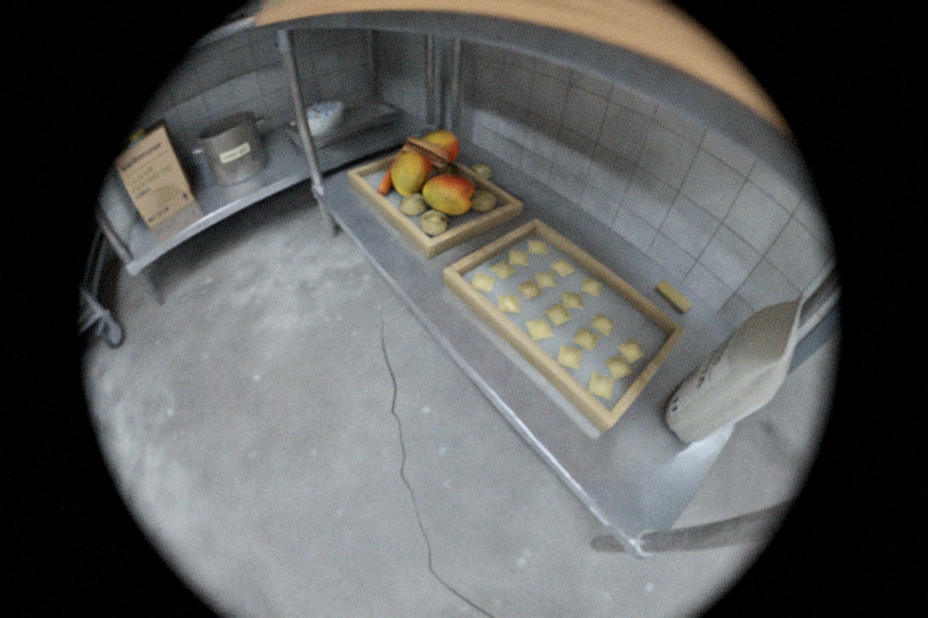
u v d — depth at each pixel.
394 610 0.581
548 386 0.661
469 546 0.681
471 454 0.815
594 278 0.822
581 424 0.613
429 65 1.150
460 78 1.099
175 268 1.187
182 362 0.923
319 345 0.989
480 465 0.798
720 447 0.570
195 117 1.135
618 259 0.893
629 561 0.641
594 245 0.923
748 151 0.131
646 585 0.596
